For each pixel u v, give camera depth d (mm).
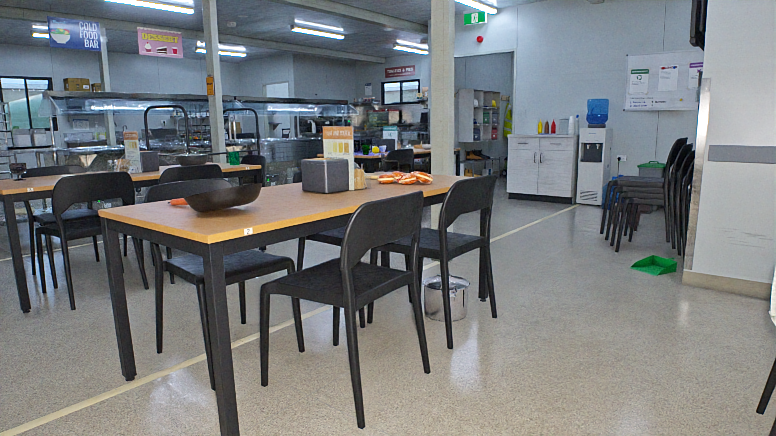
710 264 2981
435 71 3499
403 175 2526
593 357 2167
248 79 12111
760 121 2701
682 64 5623
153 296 3054
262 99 6978
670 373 2003
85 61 9512
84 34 6440
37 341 2392
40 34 7583
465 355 2218
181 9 6379
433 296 2596
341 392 1922
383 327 2545
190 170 3282
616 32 6030
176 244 1536
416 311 2010
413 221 1829
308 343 2367
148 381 2009
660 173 5609
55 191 2710
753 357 2109
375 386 1964
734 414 1695
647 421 1680
